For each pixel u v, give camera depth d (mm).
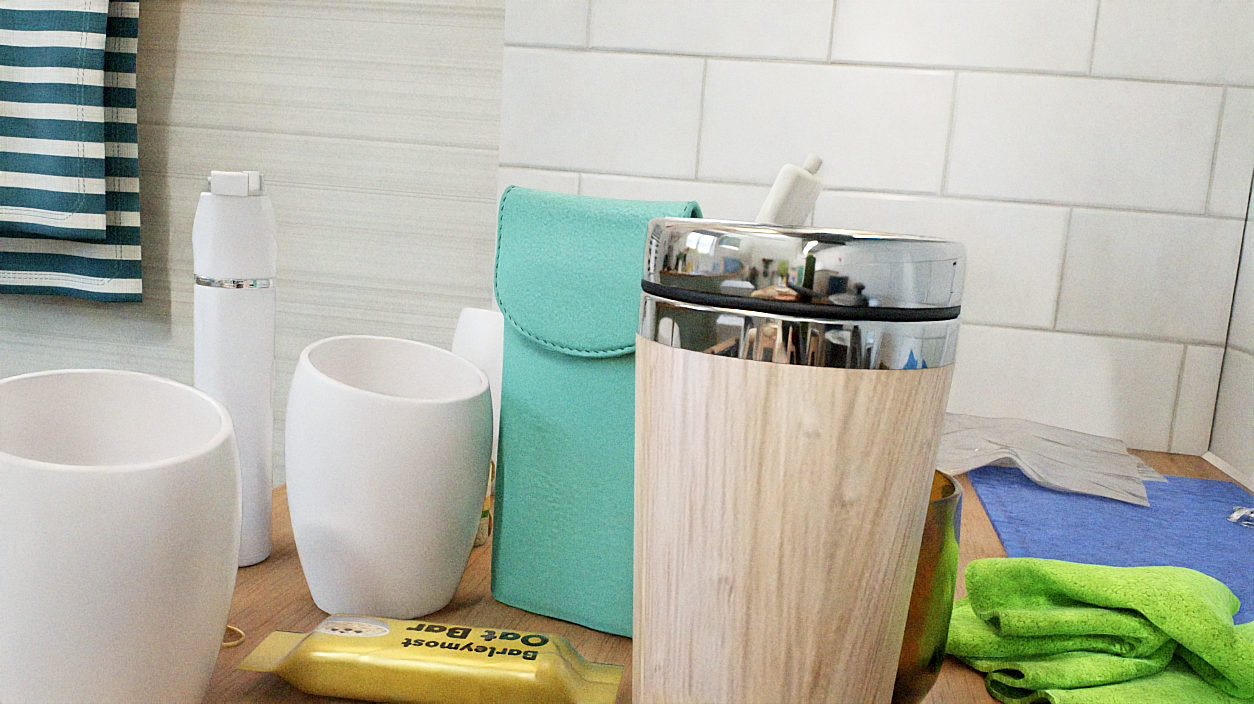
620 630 408
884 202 849
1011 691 384
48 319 1005
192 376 988
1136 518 625
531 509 418
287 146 939
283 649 359
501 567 430
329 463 386
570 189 891
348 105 923
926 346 238
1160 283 822
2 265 945
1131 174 814
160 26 942
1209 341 822
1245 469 763
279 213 949
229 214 424
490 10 890
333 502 388
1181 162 807
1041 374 848
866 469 238
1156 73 801
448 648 345
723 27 850
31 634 278
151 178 966
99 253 930
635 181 881
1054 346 843
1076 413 848
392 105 917
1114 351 836
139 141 962
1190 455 838
